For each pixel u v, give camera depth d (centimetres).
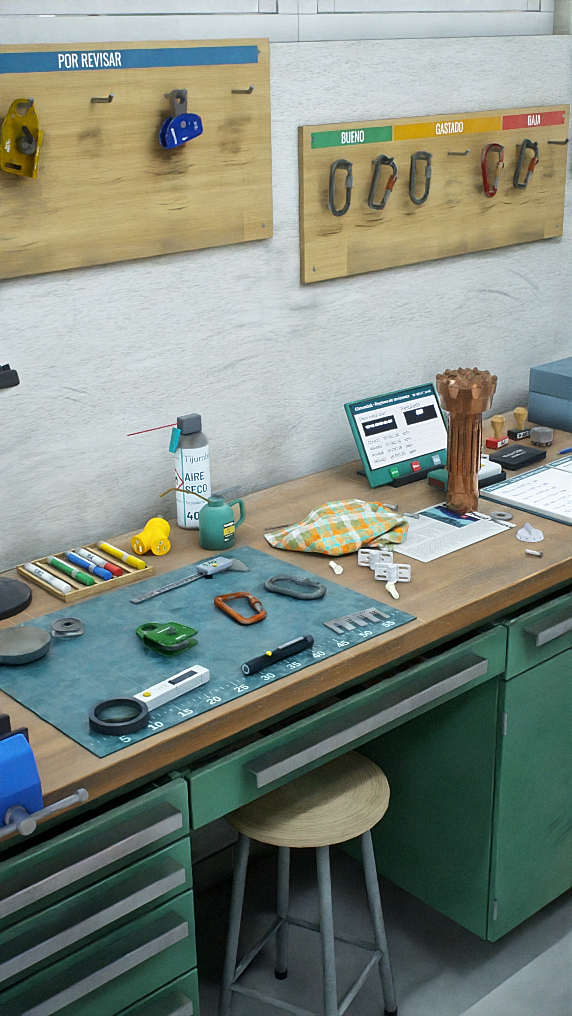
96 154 213.5
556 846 249.0
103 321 224.9
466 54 269.0
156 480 242.3
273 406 257.8
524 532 232.0
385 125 256.5
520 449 275.2
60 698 178.6
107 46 209.6
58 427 224.3
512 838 237.0
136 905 169.5
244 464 256.6
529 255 300.8
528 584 216.4
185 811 176.1
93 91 210.0
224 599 207.2
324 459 271.8
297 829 208.5
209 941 265.3
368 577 216.7
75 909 166.1
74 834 163.7
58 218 211.8
